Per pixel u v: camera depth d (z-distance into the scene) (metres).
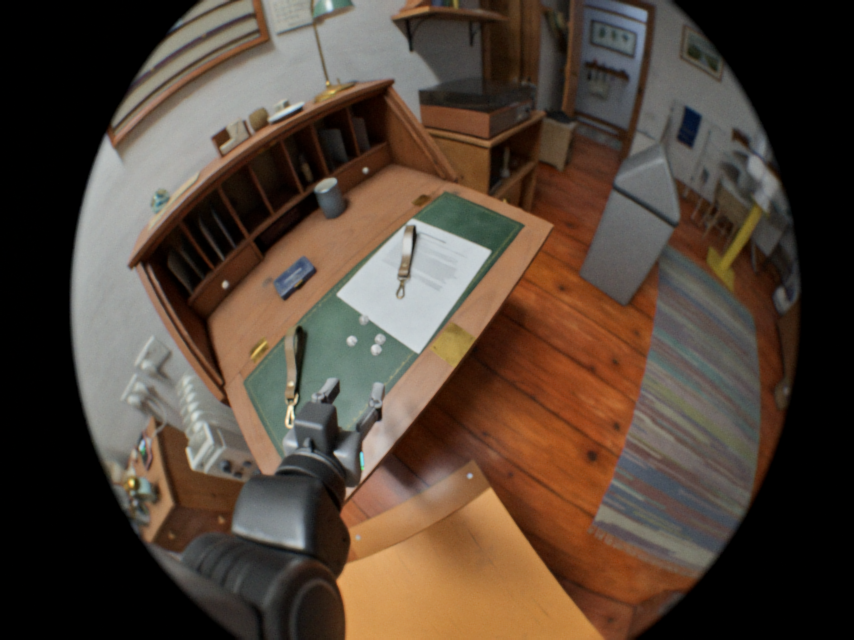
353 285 0.488
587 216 1.729
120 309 0.320
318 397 0.203
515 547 0.220
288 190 0.629
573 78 1.836
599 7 1.590
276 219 0.560
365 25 0.549
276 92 0.498
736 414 0.678
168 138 0.301
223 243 0.534
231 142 0.390
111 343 0.297
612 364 1.073
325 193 0.571
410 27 0.667
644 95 1.611
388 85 0.557
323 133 0.644
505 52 1.494
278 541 0.064
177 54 0.177
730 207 1.102
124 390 0.352
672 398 0.892
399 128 0.654
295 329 0.399
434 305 0.443
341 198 0.617
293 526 0.070
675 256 1.426
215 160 0.410
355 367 0.390
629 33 1.611
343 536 0.092
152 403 0.472
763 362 0.743
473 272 0.477
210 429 0.466
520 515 0.774
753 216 0.782
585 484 0.793
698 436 0.729
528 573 0.195
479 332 0.407
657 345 1.073
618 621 0.332
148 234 0.261
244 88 0.412
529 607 0.164
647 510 0.632
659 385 0.950
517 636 0.137
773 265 0.985
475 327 0.413
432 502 0.836
